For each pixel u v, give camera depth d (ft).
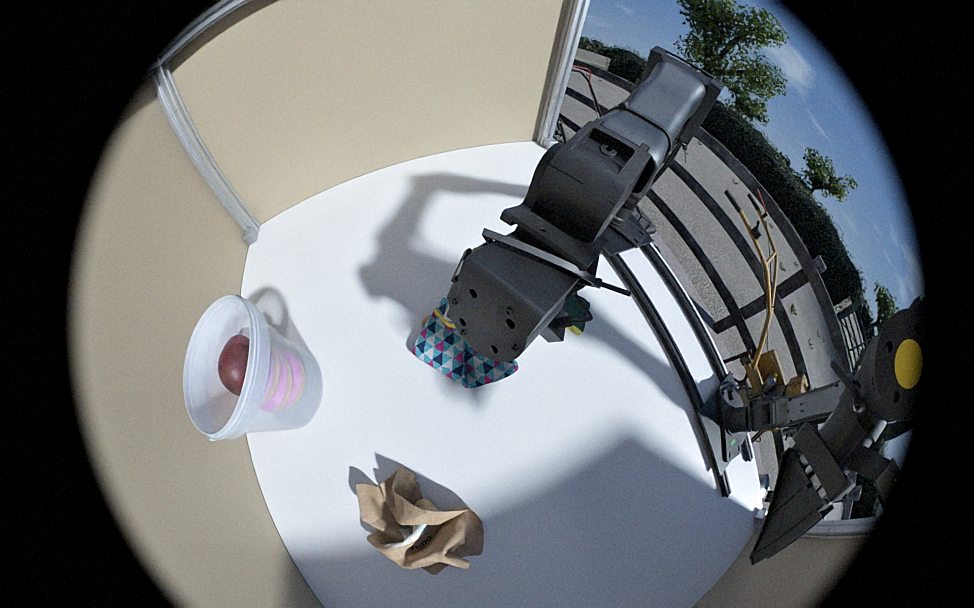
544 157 0.441
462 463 1.104
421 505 0.877
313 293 1.372
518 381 1.299
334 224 1.616
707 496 1.043
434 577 0.809
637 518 1.010
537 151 2.257
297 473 0.930
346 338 1.286
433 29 0.869
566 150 0.407
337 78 0.928
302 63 0.641
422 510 0.788
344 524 0.866
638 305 1.578
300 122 1.071
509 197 1.863
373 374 1.229
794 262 8.860
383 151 1.776
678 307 1.624
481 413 1.215
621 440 1.208
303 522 0.806
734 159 2.630
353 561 0.770
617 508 1.041
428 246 1.588
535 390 1.288
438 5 0.666
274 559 0.532
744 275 6.139
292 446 0.988
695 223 6.689
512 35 1.079
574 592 0.796
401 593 0.724
